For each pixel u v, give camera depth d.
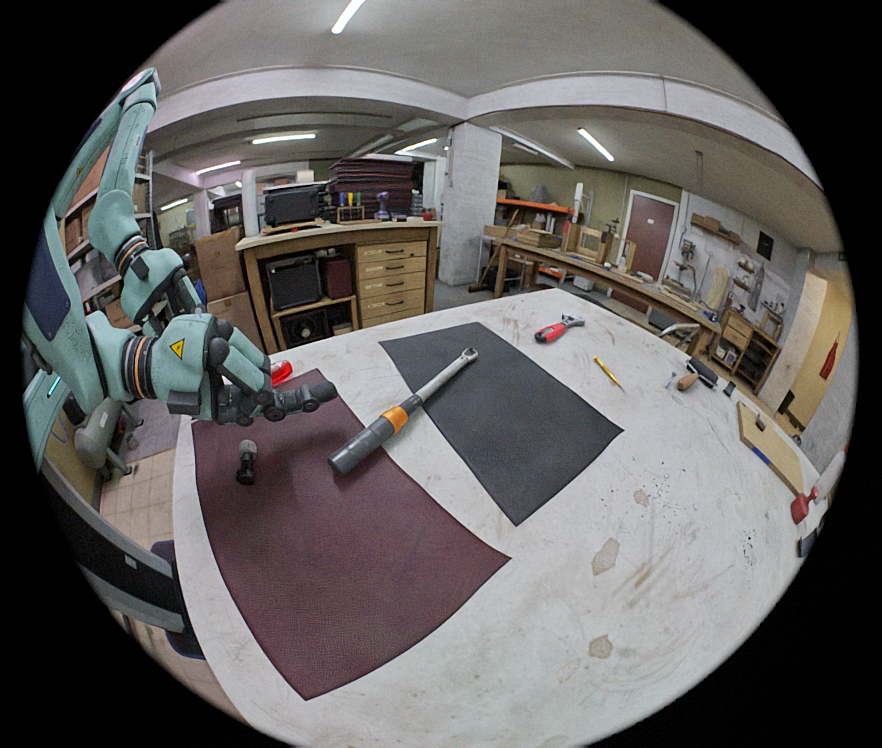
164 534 0.487
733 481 0.183
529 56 0.947
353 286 1.790
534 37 0.665
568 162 3.401
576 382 0.403
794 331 0.867
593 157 2.734
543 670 0.075
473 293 3.281
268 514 0.183
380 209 1.543
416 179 7.159
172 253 0.192
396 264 1.751
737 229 1.563
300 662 0.068
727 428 0.282
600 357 0.481
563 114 1.478
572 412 0.339
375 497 0.222
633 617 0.095
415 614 0.130
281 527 0.176
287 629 0.093
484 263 3.597
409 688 0.067
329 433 0.284
